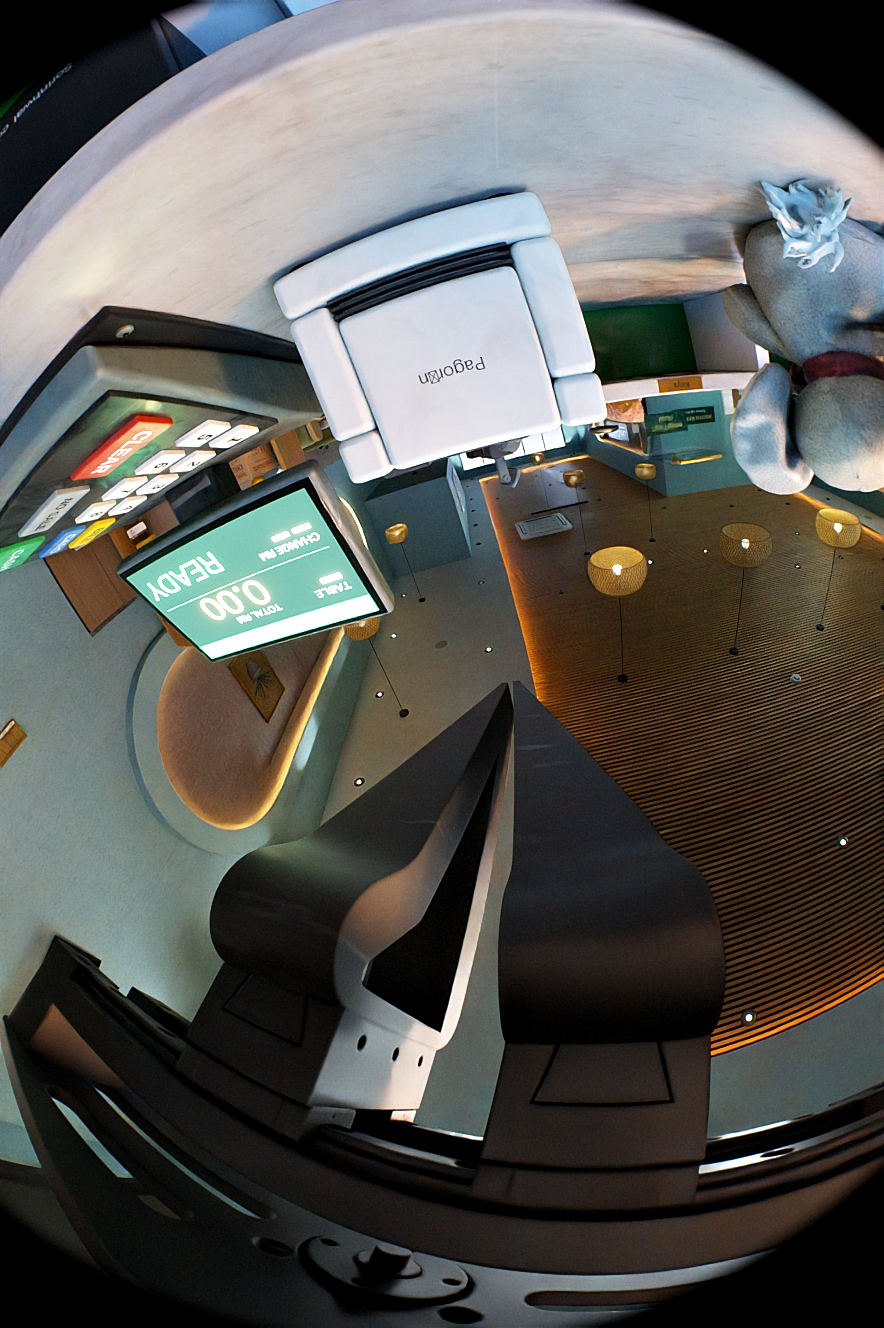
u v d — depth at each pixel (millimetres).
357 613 459
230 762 2301
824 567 3325
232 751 2344
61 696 1327
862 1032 538
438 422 171
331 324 147
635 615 4014
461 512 6951
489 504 9174
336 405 171
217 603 438
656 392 351
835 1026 676
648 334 427
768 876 1581
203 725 2155
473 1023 1585
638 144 51
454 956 61
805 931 1217
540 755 63
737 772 2223
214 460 324
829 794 1708
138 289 90
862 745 1761
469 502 9603
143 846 1544
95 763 1426
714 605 3662
